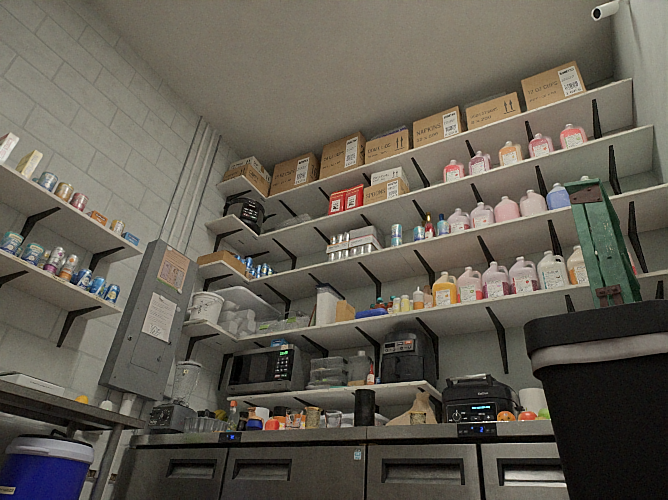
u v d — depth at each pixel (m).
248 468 2.150
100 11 3.111
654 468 0.858
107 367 2.581
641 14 2.193
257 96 3.622
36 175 2.503
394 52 3.208
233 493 2.088
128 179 3.045
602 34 2.987
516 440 1.670
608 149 2.630
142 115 3.277
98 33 3.090
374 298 3.285
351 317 2.952
